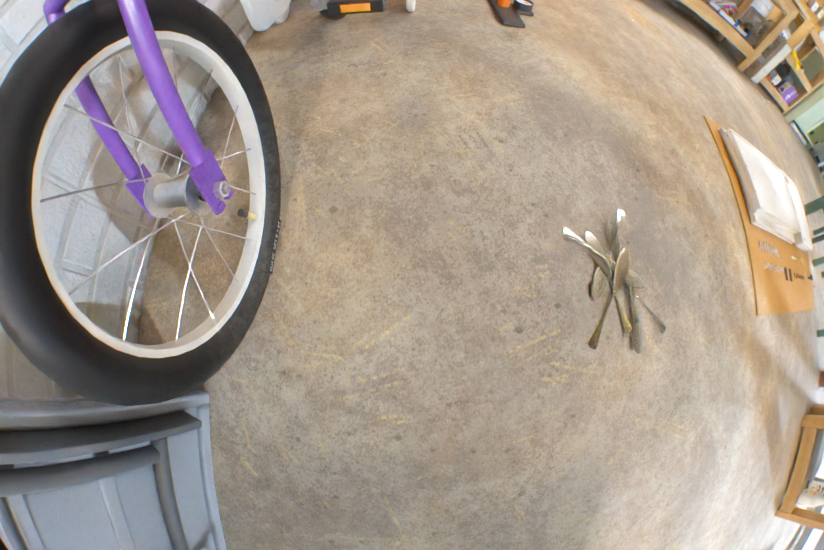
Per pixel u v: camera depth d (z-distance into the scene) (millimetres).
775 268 409
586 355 372
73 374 76
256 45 527
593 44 565
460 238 409
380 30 530
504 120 465
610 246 410
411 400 356
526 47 531
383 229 409
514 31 548
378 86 478
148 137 329
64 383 70
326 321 377
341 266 395
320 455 332
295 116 459
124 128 267
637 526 288
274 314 377
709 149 502
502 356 372
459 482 328
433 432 346
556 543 294
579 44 557
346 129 451
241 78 240
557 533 299
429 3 572
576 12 618
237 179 427
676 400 351
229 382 350
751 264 418
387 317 381
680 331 381
